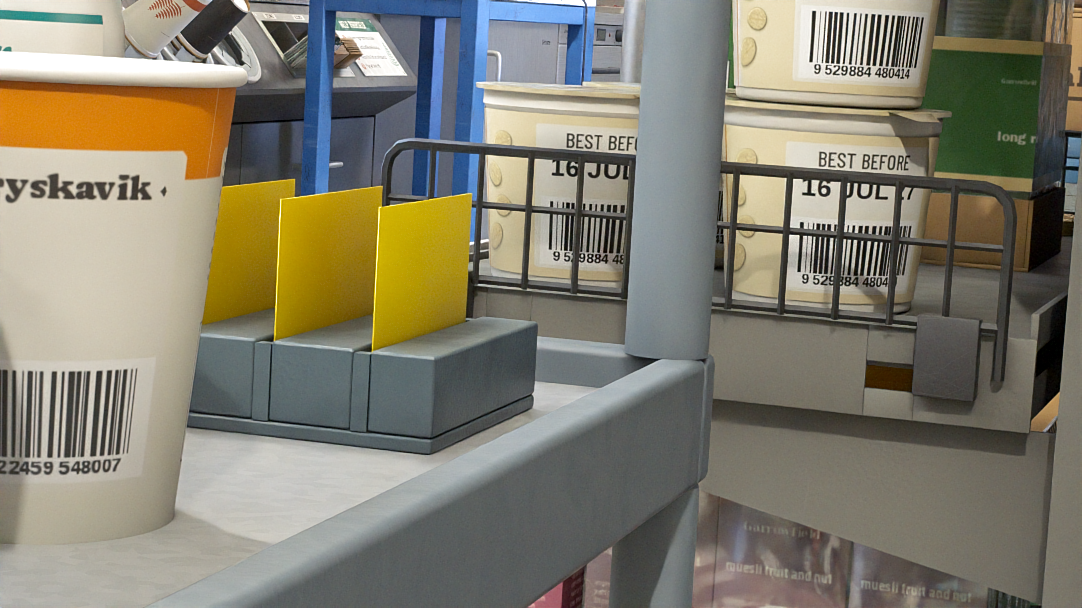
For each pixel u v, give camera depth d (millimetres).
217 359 566
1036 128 1074
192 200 445
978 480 823
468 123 3875
